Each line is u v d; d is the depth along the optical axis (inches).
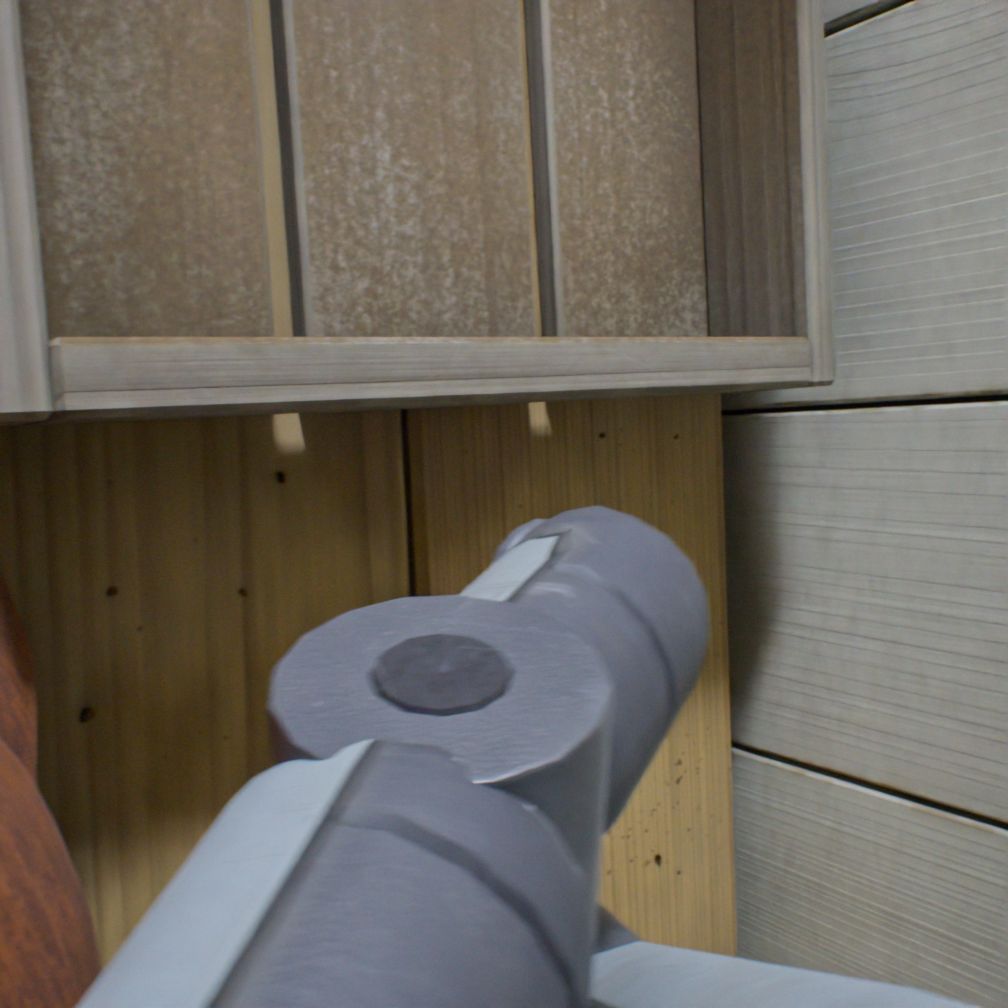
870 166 11.76
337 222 9.58
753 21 11.46
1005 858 11.00
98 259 8.36
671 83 12.02
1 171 6.50
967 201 10.84
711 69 12.03
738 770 14.10
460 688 3.30
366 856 2.55
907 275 11.47
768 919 13.85
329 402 7.88
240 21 8.99
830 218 12.25
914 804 11.90
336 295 9.60
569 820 3.16
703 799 13.23
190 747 9.31
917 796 11.86
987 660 11.02
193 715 9.32
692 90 12.22
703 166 12.26
